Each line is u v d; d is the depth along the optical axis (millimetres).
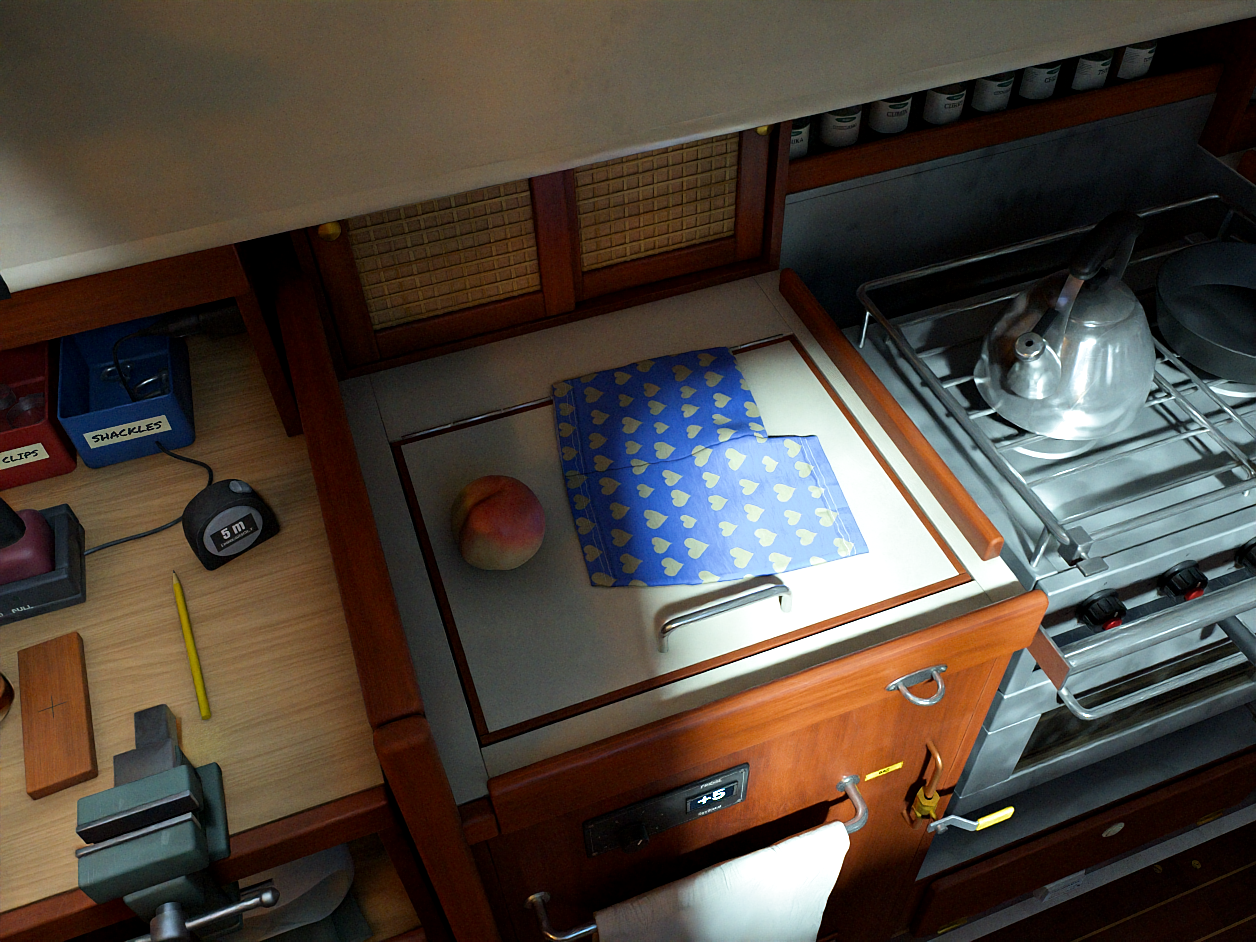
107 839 711
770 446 993
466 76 579
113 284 864
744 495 965
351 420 1051
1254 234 1304
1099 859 1508
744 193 1120
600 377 1075
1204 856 1641
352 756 827
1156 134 1312
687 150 1064
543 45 580
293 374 892
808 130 1168
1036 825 1372
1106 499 1034
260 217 607
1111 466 1063
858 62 673
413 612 893
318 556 961
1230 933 1563
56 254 580
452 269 1052
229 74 529
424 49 557
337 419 851
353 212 627
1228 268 1182
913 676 853
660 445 1011
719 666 853
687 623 841
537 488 983
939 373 1161
